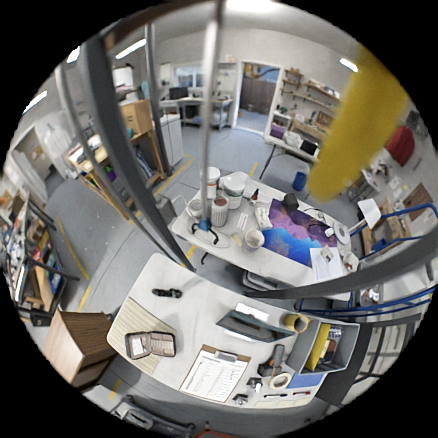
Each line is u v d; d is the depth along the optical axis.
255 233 0.616
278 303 1.100
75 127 0.098
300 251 0.645
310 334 0.336
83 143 0.132
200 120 2.878
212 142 2.672
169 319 0.434
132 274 1.140
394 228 0.768
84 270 1.021
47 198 1.550
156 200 0.390
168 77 2.286
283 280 0.561
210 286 0.534
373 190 1.604
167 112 3.440
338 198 2.081
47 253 0.741
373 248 1.159
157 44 1.181
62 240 1.134
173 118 1.481
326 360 0.273
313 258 0.623
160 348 0.331
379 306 0.237
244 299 0.510
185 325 0.428
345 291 0.198
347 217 1.822
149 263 0.560
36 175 1.189
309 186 0.189
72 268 0.977
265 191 0.871
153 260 0.571
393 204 0.894
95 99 0.080
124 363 0.549
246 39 0.994
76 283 0.895
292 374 0.272
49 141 0.758
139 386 0.404
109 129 0.138
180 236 0.660
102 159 0.817
